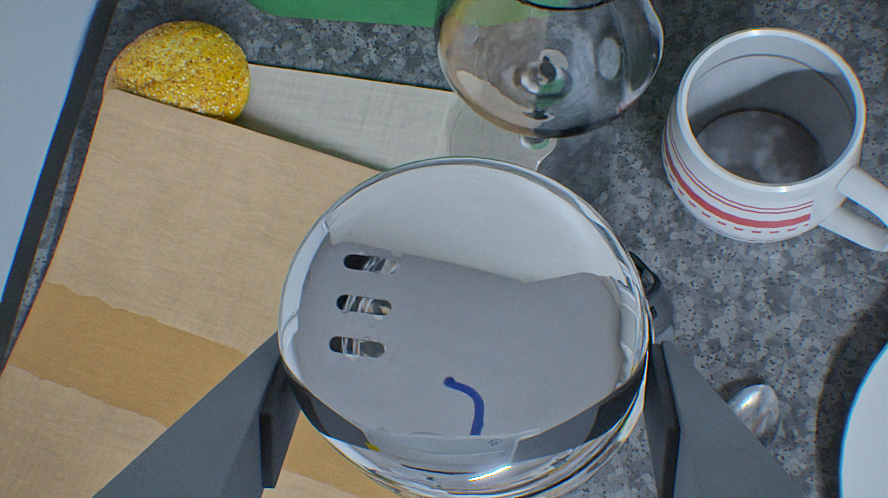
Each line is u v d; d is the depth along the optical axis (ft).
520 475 0.673
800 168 2.195
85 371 2.225
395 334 0.670
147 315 2.241
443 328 0.671
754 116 2.230
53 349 2.248
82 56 2.559
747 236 2.058
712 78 2.134
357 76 2.353
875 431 2.023
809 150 2.202
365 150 2.298
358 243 0.681
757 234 2.044
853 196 1.936
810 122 2.187
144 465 0.594
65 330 2.254
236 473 0.607
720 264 2.183
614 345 0.682
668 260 2.194
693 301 2.170
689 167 1.980
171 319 2.234
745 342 2.140
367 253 0.679
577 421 0.675
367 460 0.670
